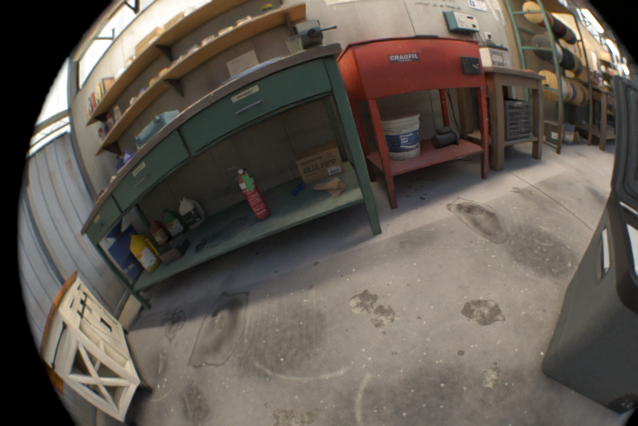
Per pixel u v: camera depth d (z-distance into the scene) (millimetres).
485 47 790
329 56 561
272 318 816
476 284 678
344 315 750
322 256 1048
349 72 859
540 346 404
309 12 811
